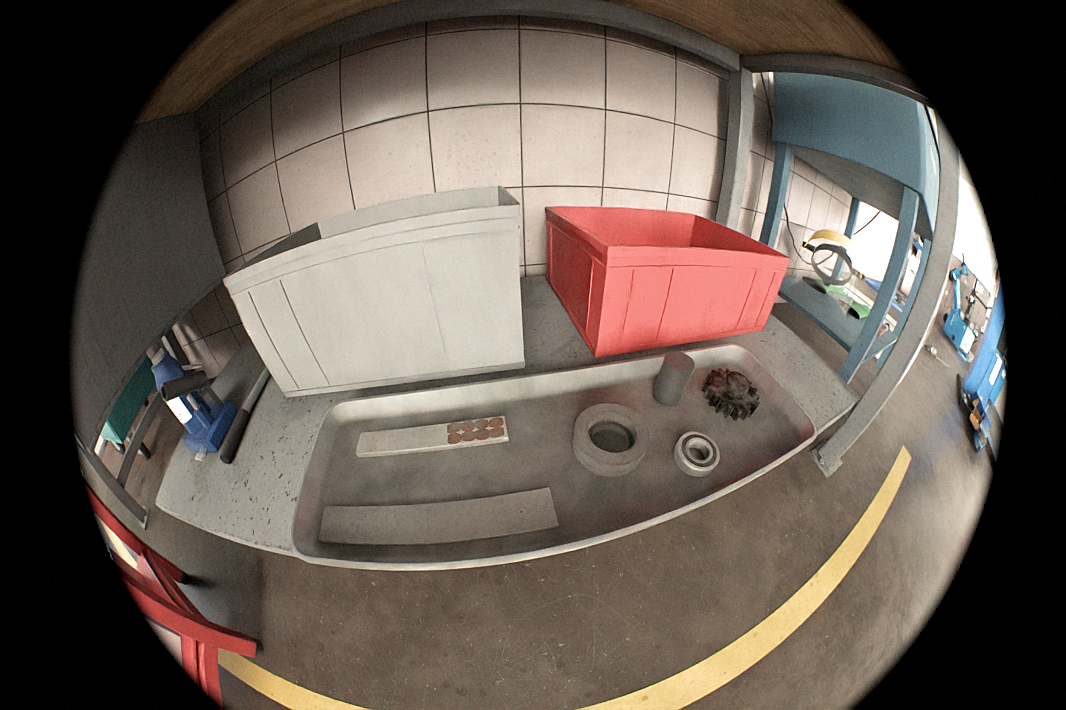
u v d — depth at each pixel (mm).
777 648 155
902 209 168
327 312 283
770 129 504
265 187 390
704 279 364
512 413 332
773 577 254
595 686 187
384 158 463
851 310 603
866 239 843
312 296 265
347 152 426
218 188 316
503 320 342
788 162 460
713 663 177
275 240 481
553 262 554
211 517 161
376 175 482
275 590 221
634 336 403
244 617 148
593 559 335
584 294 414
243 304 237
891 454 329
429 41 309
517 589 303
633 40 357
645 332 403
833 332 483
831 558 230
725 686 139
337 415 303
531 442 299
